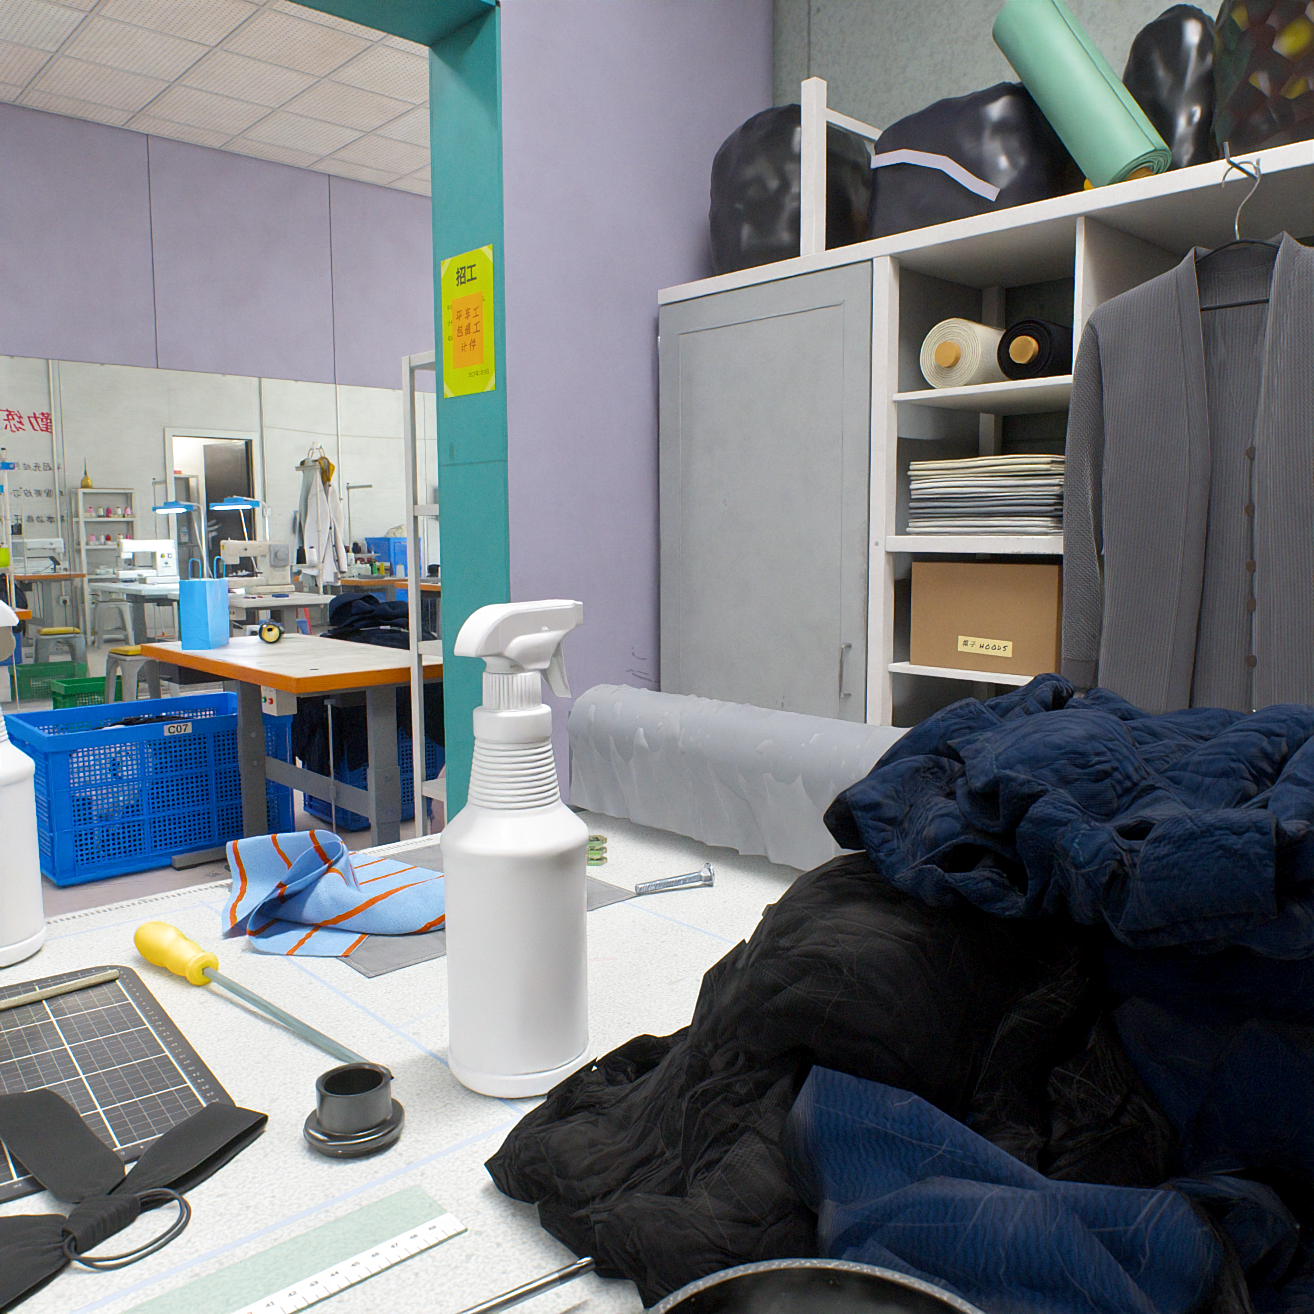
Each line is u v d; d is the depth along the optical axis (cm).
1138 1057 47.9
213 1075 67.0
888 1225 42.4
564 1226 49.9
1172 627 164.8
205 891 102.4
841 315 214.4
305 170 750.2
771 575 233.4
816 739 101.0
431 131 242.8
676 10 255.3
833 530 220.4
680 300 246.7
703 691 251.1
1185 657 163.7
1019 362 190.6
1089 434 172.3
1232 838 40.4
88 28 535.3
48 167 643.4
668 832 122.1
